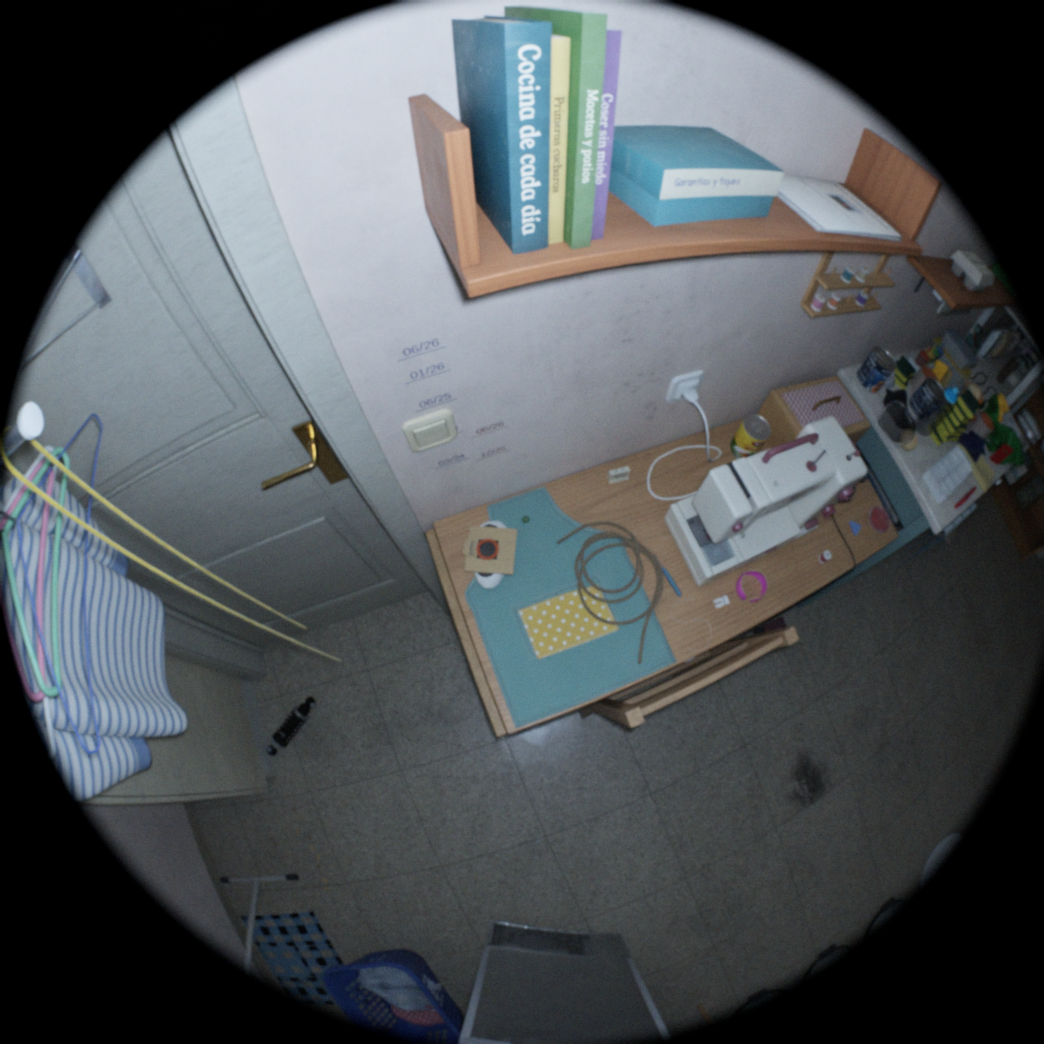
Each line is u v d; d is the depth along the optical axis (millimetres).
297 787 1482
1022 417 1587
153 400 580
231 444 753
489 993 750
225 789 1121
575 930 1266
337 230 411
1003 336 1153
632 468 1128
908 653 1647
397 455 818
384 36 226
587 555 1041
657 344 801
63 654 403
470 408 783
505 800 1496
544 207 328
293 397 733
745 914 1242
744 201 386
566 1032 581
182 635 1165
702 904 1284
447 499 1021
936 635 1668
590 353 765
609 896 1327
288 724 1520
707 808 1458
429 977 1149
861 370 1093
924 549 1123
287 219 370
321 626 1725
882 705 1563
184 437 691
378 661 1701
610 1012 678
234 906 1203
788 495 788
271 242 375
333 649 1715
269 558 1158
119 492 690
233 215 324
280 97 243
